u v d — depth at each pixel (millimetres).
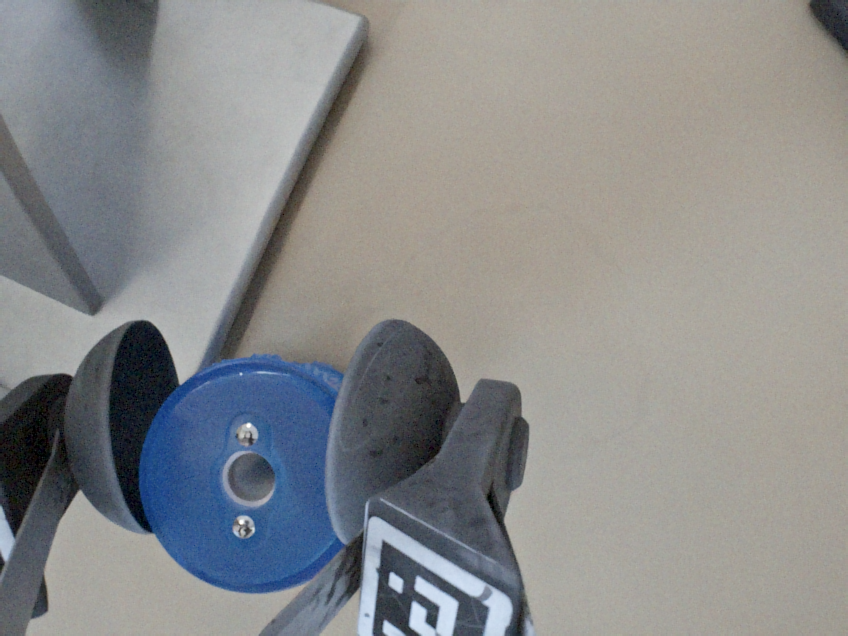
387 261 135
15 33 131
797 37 147
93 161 127
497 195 138
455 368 132
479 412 68
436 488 53
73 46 130
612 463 130
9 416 67
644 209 138
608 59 144
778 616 126
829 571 128
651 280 136
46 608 59
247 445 79
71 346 121
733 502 130
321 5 133
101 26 131
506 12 144
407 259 135
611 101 142
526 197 138
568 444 130
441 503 50
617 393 132
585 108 141
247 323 132
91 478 69
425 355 77
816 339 136
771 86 145
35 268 109
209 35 132
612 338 134
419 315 133
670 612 126
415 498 51
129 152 127
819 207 140
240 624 123
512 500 128
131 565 124
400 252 135
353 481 66
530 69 142
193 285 124
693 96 143
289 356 131
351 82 140
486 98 141
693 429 132
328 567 51
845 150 143
